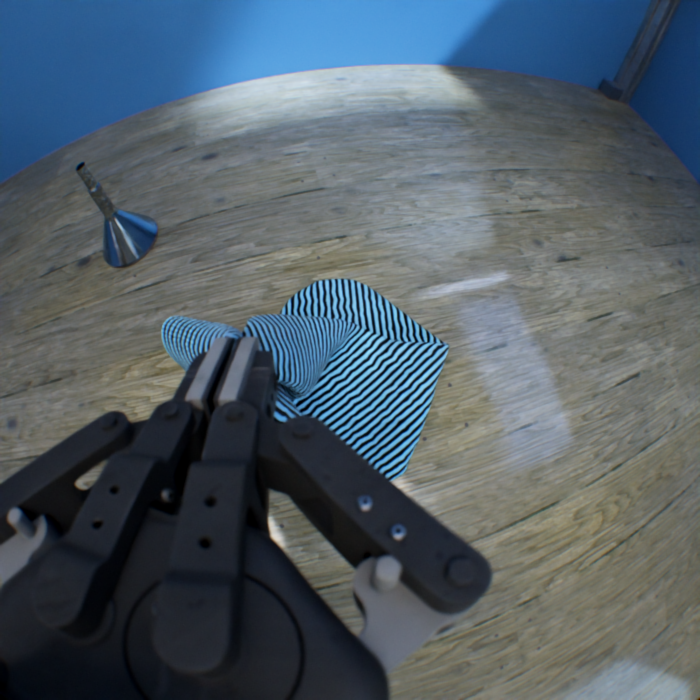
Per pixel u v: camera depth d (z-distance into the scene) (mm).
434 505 226
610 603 189
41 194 341
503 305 286
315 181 333
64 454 70
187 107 399
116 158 358
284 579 54
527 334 277
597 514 220
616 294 299
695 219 372
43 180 353
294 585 53
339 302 279
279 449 85
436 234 312
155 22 281
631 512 219
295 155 350
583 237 324
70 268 292
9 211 333
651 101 445
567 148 391
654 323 289
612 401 256
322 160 347
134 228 280
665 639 163
